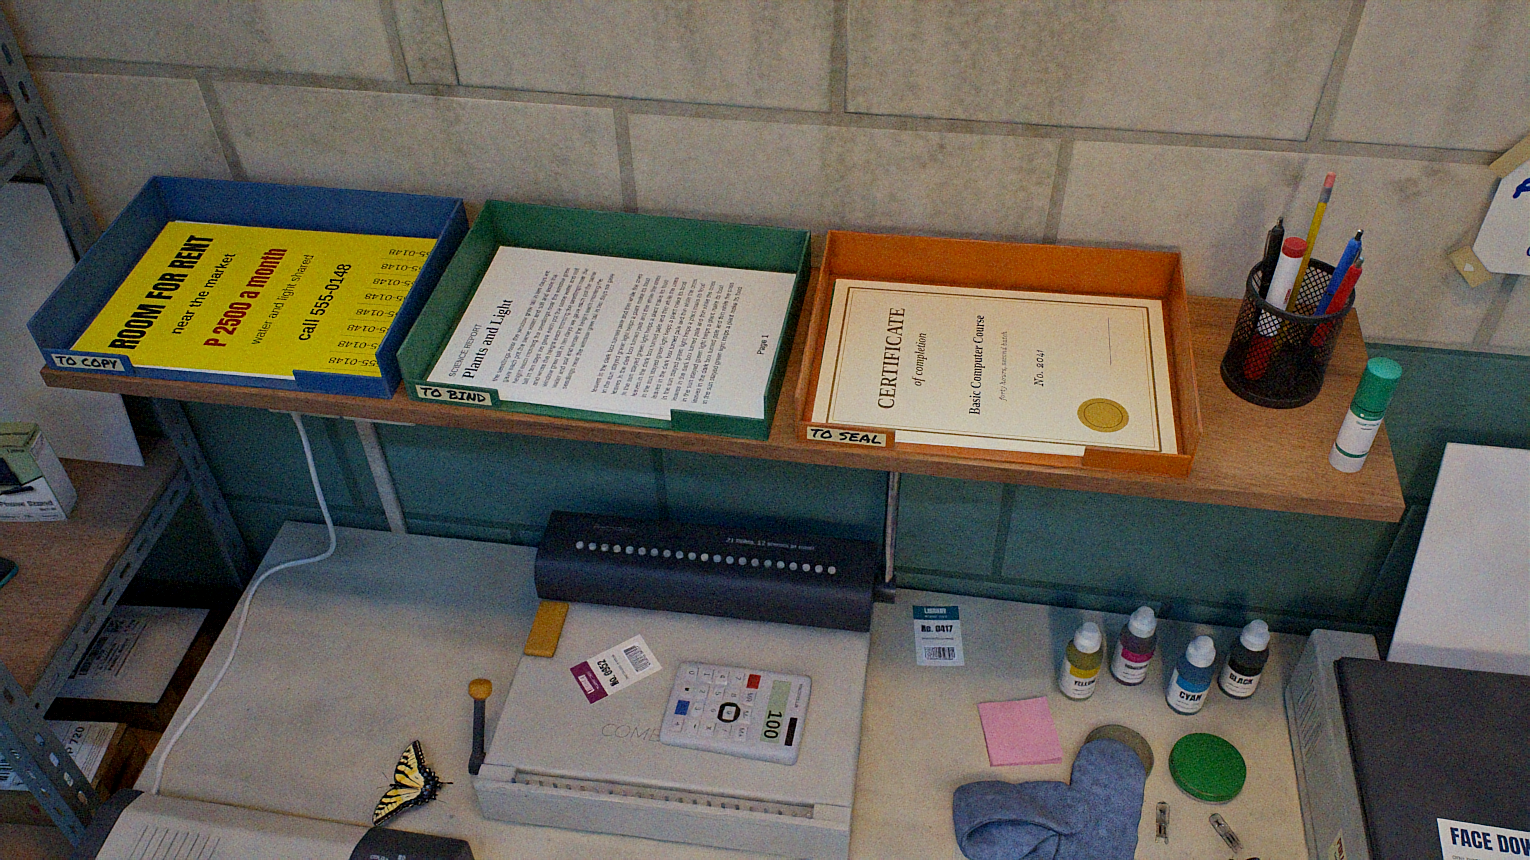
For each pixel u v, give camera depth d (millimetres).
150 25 1193
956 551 1516
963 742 1409
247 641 1530
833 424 1052
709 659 1408
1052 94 1094
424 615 1550
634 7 1100
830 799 1286
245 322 1191
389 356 1107
